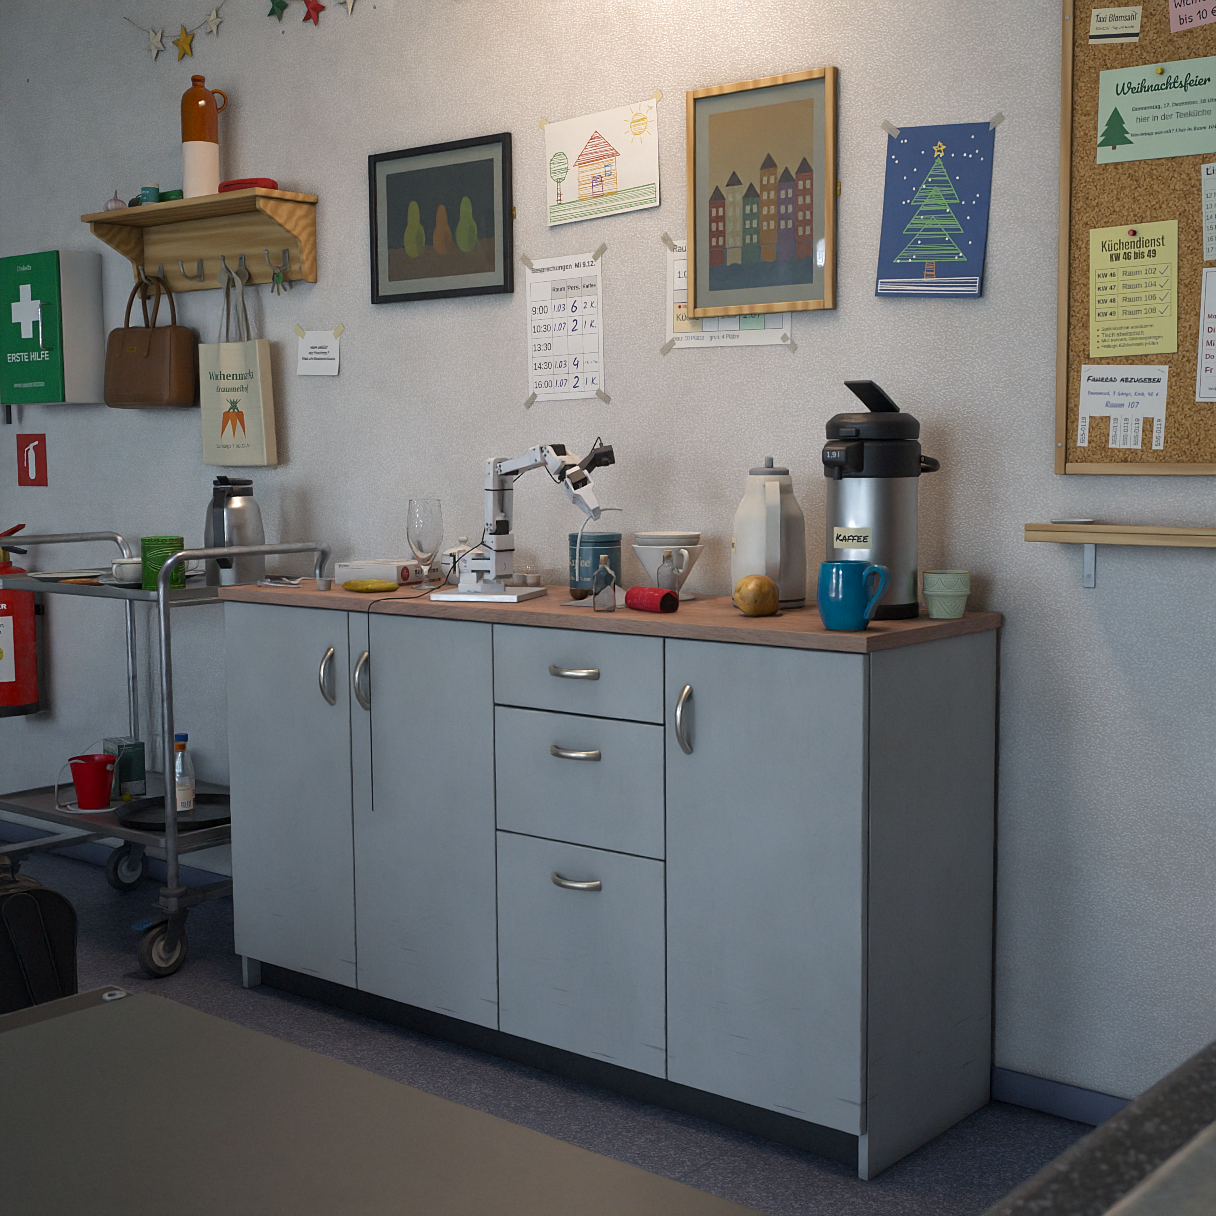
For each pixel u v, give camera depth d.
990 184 2.920
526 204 3.602
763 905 2.782
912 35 2.994
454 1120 0.907
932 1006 2.854
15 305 4.623
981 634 2.914
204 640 4.438
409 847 3.316
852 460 2.788
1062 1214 0.505
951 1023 2.910
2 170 4.862
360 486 4.005
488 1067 3.231
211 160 4.118
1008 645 2.971
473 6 3.653
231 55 4.177
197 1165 0.853
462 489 3.792
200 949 4.005
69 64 4.613
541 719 3.064
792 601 3.050
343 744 3.416
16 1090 0.955
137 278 4.433
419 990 3.331
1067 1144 2.855
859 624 2.683
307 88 4.011
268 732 3.565
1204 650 2.750
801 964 2.743
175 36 4.311
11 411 4.934
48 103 4.690
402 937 3.350
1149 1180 0.520
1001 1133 2.903
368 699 3.357
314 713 3.465
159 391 4.282
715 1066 2.873
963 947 2.928
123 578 3.947
